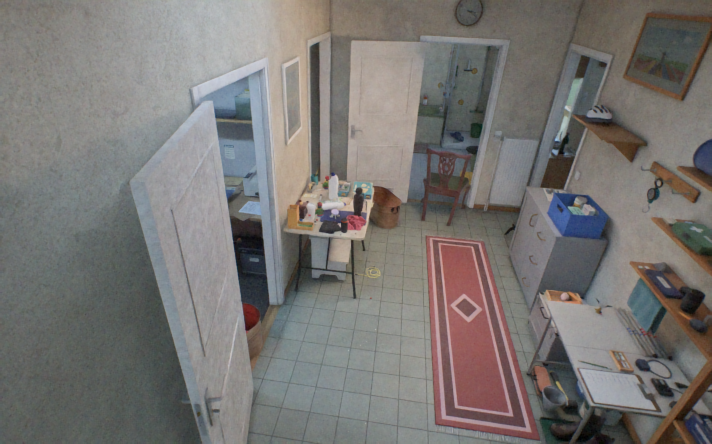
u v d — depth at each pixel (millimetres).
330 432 2526
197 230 1468
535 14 4093
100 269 1256
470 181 5679
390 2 4228
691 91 2352
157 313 1600
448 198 5529
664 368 2196
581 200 3224
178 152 1272
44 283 1054
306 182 4060
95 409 1298
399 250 4358
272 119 2785
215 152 1784
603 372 2151
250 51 2274
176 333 1282
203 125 1587
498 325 3399
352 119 4673
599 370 2164
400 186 5202
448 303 3622
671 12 2606
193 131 1446
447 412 2670
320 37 3974
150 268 1522
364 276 3936
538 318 3214
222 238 1887
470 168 6534
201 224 1524
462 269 4084
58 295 1104
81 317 1197
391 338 3236
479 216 5102
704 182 1910
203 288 1532
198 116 1535
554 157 4884
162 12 1436
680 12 2518
